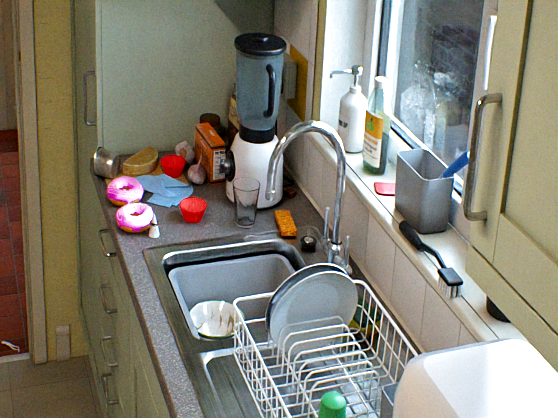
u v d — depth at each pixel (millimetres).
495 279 1158
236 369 1912
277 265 2369
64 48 3199
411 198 2062
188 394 1823
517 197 1113
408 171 2064
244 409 1801
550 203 1050
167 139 2802
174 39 2707
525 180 1094
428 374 1344
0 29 5222
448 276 1834
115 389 2720
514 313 1122
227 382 1872
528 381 1346
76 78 3181
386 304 2160
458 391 1314
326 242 2279
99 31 2619
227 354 1953
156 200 2519
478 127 1117
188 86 2772
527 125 1083
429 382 1333
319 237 2408
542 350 1070
